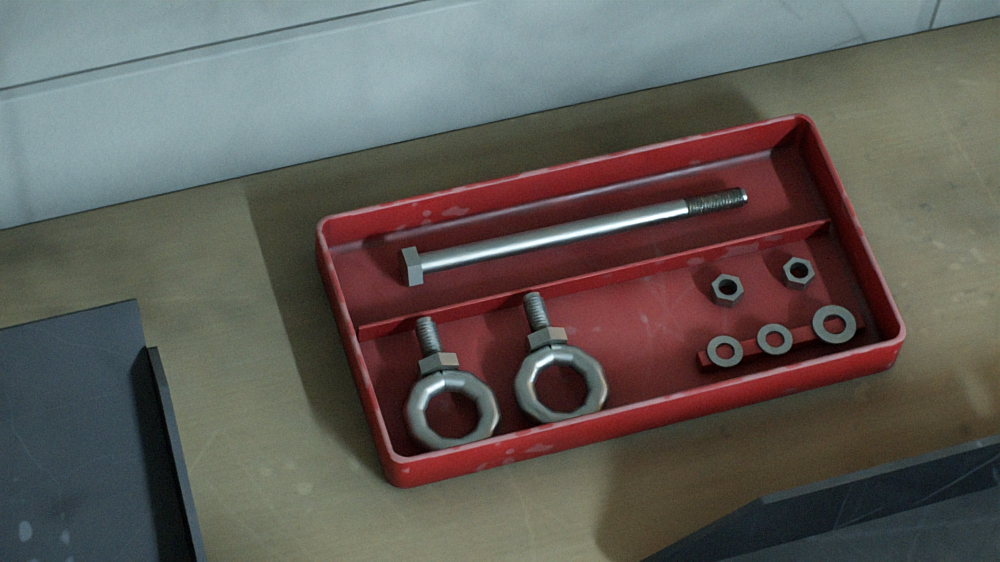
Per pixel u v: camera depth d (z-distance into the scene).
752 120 1.237
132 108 1.132
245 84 1.143
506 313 1.168
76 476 1.046
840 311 1.169
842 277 1.190
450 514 1.116
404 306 1.166
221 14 1.096
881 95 1.251
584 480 1.129
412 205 1.170
